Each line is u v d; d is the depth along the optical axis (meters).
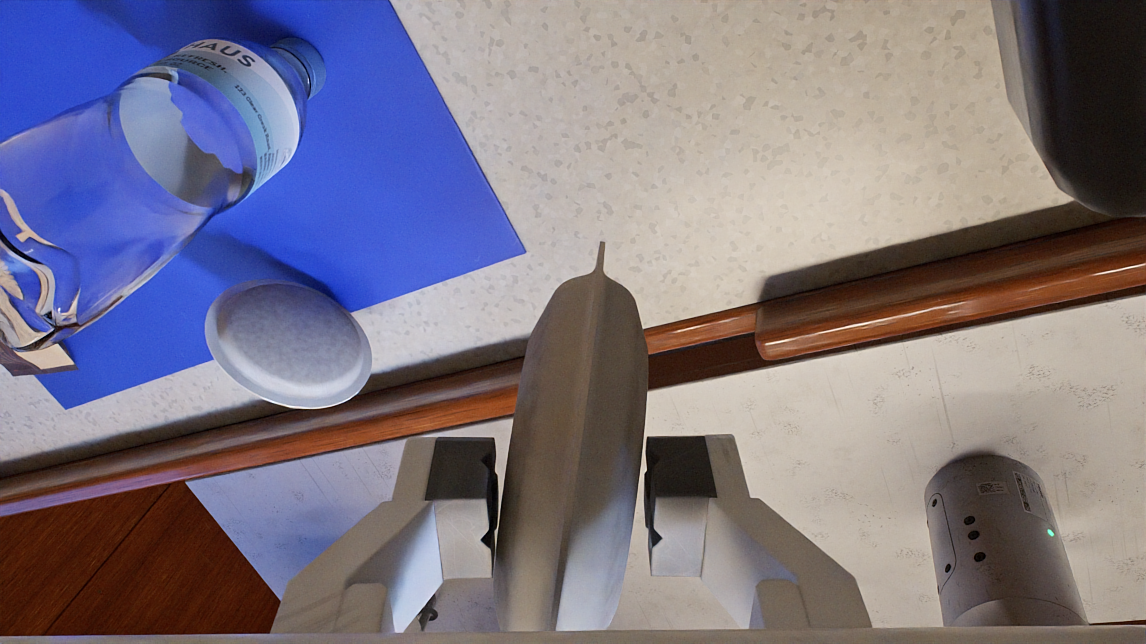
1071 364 0.627
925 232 0.404
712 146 0.403
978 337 0.630
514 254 0.456
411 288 0.484
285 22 0.411
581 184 0.428
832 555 0.784
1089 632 0.101
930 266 0.413
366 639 0.100
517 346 0.494
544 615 0.134
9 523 1.434
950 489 0.679
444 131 0.425
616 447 0.134
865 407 0.686
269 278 0.501
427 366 0.517
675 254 0.439
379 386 0.534
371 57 0.411
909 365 0.656
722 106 0.391
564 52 0.393
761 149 0.399
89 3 0.427
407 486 0.134
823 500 0.749
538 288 0.468
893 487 0.725
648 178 0.419
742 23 0.369
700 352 0.744
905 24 0.356
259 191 0.469
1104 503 0.689
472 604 0.939
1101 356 0.618
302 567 0.967
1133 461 0.661
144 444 0.618
